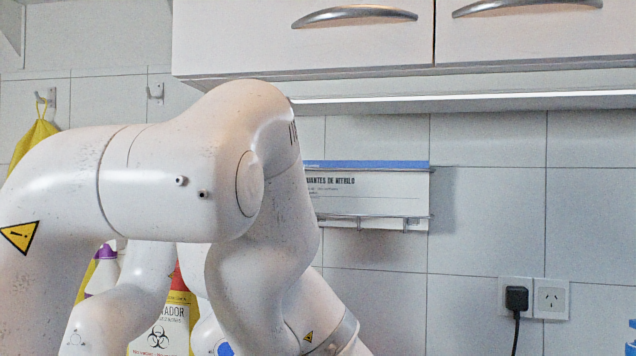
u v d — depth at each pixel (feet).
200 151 0.801
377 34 1.656
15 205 0.872
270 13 1.757
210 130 0.841
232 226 0.846
